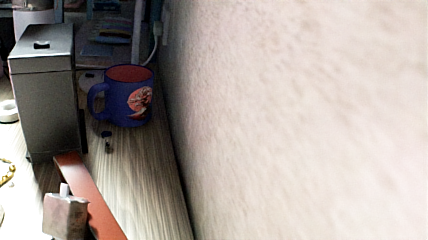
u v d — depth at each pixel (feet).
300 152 0.448
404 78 0.261
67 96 1.150
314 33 0.411
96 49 2.928
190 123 1.249
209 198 0.949
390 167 0.276
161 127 1.770
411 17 0.246
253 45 0.626
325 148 0.388
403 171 0.259
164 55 2.240
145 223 1.132
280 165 0.508
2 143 1.362
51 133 1.216
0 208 0.967
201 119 1.064
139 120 1.717
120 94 1.574
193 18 1.234
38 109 1.124
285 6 0.490
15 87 1.026
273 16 0.535
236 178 0.715
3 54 2.058
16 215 1.012
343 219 0.341
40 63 1.020
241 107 0.692
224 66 0.818
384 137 0.287
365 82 0.316
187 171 1.303
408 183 0.251
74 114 1.213
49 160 1.291
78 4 4.342
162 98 2.098
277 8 0.519
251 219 0.619
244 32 0.676
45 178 1.228
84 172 1.119
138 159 1.477
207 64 0.995
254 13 0.619
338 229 0.348
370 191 0.301
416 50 0.244
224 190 0.802
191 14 1.279
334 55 0.369
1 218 0.965
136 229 1.096
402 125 0.263
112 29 3.429
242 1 0.687
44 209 0.939
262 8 0.580
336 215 0.355
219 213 0.842
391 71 0.277
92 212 1.013
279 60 0.516
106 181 1.298
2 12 3.795
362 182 0.315
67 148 1.297
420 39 0.238
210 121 0.948
